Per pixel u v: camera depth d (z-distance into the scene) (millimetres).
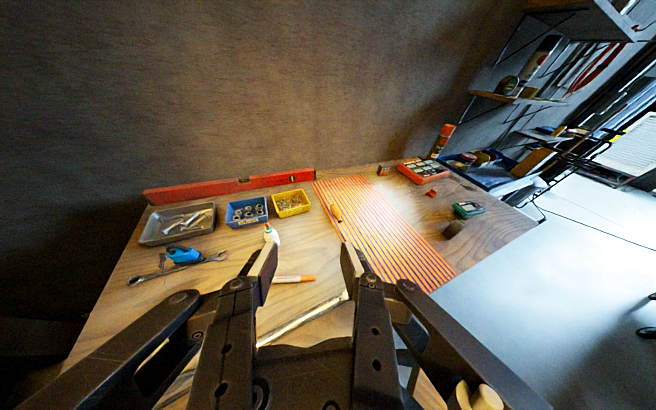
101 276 719
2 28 287
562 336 1172
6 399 709
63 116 379
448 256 516
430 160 939
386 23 514
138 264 392
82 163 447
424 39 596
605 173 3634
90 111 390
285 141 643
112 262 694
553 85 1198
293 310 360
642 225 2380
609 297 1448
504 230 639
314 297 384
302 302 374
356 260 96
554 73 1096
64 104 368
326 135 701
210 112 485
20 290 614
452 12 572
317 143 709
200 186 542
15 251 522
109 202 537
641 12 1030
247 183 610
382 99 693
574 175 3528
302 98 562
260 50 439
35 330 716
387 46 561
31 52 312
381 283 77
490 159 1305
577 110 1767
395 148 948
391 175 852
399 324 77
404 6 503
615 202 2818
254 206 571
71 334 820
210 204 519
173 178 567
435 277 457
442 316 63
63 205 492
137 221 618
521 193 1734
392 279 437
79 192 487
